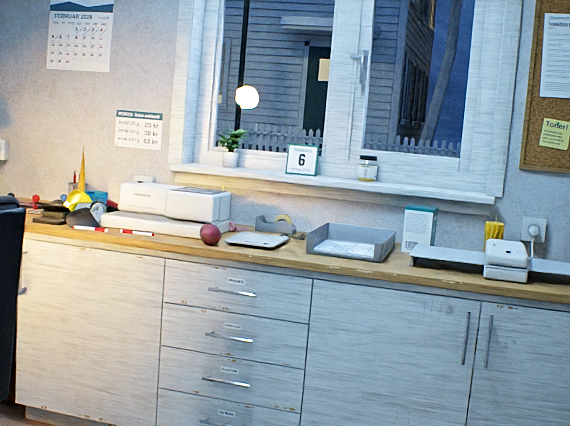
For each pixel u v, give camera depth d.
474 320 2.231
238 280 2.406
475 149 2.870
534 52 2.652
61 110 3.163
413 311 2.275
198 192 2.618
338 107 2.987
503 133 2.712
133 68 3.061
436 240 2.822
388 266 2.362
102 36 3.078
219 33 3.096
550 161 2.682
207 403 2.476
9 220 1.408
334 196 2.892
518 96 2.697
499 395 2.233
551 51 2.642
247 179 2.973
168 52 3.017
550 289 2.203
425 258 2.564
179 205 2.609
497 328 2.216
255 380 2.425
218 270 2.420
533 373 2.202
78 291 2.557
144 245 2.465
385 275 2.274
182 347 2.478
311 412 2.388
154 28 3.022
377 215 2.869
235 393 2.447
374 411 2.335
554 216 2.705
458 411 2.269
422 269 2.358
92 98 3.121
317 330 2.356
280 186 2.942
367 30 2.943
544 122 2.672
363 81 2.966
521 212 2.734
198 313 2.452
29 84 3.190
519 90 2.694
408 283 2.260
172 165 2.994
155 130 3.059
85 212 2.580
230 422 2.462
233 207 3.010
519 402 2.220
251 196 2.987
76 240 2.540
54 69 3.153
